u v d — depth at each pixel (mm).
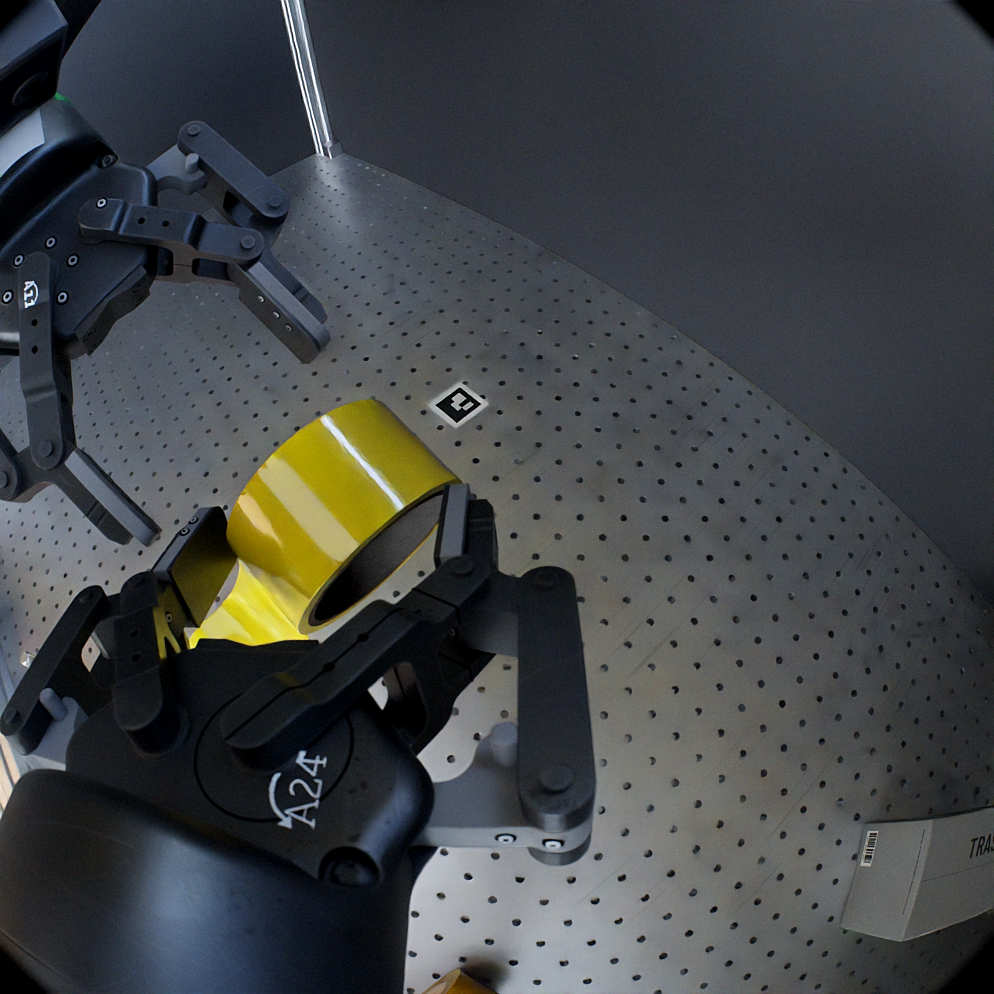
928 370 332
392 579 434
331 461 149
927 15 133
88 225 121
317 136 811
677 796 335
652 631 401
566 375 532
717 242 439
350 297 614
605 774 349
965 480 347
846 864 282
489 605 119
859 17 180
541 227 617
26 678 94
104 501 133
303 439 149
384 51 566
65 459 130
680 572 423
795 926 263
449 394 527
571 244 598
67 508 489
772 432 487
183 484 493
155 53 499
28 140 90
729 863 303
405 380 540
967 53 130
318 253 671
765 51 263
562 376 531
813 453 473
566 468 478
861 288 346
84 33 373
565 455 485
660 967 264
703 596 412
